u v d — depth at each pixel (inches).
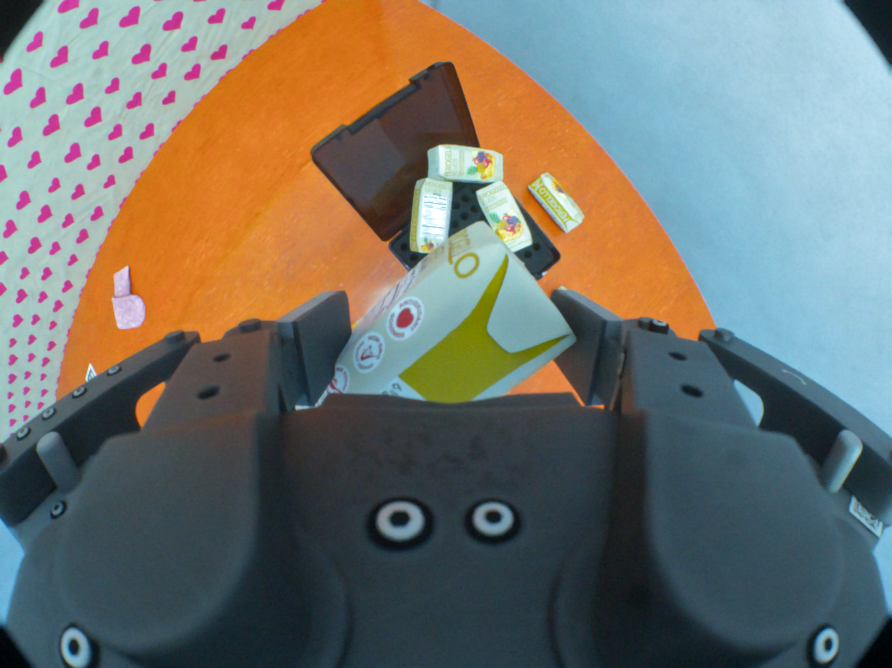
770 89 9.01
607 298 20.50
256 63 16.54
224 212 18.46
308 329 2.76
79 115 6.91
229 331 2.20
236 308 19.49
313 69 17.13
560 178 19.24
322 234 19.14
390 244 17.01
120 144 12.64
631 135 27.81
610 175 19.28
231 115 17.24
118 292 17.35
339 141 10.64
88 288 18.11
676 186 27.79
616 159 33.35
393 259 19.59
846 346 13.85
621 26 15.95
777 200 15.90
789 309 21.33
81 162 9.94
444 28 17.02
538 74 30.75
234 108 17.15
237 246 18.89
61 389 19.18
